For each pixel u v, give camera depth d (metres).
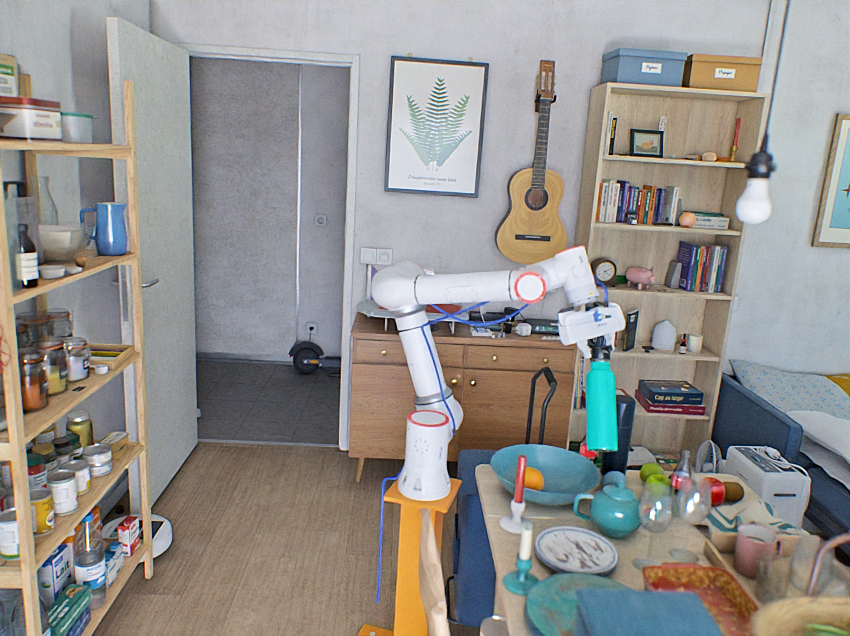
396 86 3.310
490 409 3.279
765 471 2.668
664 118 3.240
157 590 2.496
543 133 3.282
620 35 3.296
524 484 1.793
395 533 2.968
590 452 1.920
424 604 1.335
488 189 3.451
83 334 2.685
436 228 3.489
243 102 4.760
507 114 3.366
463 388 3.249
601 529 1.648
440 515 1.927
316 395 4.571
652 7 3.271
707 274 3.428
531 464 1.957
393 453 3.317
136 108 2.639
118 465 2.267
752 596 1.450
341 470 3.521
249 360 5.213
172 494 3.179
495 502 1.792
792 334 3.693
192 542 2.808
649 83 3.098
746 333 3.682
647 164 3.422
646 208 3.341
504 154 3.412
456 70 3.302
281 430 3.972
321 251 4.988
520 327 3.278
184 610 2.399
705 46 3.321
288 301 5.110
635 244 3.517
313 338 5.143
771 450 2.795
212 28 3.227
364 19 3.240
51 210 2.392
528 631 1.307
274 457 3.622
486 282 1.696
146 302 2.847
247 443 3.766
